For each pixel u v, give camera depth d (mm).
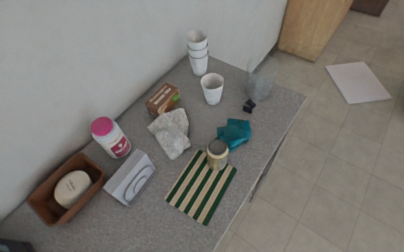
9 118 597
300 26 2137
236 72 1029
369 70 2192
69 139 787
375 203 1509
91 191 700
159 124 884
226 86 983
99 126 695
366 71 2187
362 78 2139
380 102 1980
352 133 1823
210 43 1275
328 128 1865
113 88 843
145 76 957
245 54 1809
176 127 861
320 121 1909
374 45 2414
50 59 612
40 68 602
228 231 1471
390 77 2139
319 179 1626
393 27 2568
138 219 689
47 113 677
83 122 802
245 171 754
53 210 717
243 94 950
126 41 792
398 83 2090
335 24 2085
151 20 841
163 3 850
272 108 898
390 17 2680
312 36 2136
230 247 1417
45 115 675
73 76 690
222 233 651
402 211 1470
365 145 1755
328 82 2155
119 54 793
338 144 1775
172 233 660
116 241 658
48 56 605
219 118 887
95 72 747
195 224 670
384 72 2181
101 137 701
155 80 1025
